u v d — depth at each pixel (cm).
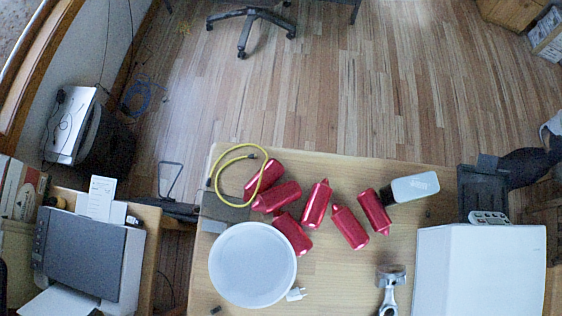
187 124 168.0
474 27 205.1
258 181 75.4
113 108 168.9
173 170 158.9
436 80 182.9
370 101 175.2
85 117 111.0
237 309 70.7
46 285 67.7
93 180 87.7
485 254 56.5
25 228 73.3
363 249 76.4
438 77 183.9
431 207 80.2
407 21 200.5
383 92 177.7
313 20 196.1
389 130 169.3
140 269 81.8
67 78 120.0
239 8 199.2
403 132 169.1
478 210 70.6
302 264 75.0
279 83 177.7
